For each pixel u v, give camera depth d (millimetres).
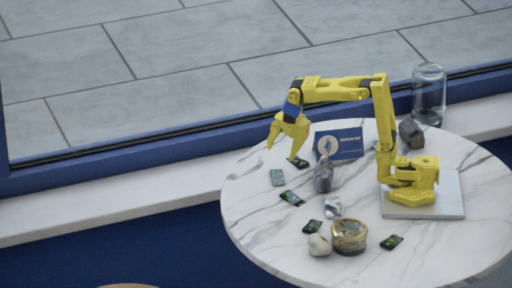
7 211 3313
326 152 3122
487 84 3693
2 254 3307
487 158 3132
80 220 3287
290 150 3161
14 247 3309
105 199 3349
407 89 3641
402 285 2780
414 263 2836
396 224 2939
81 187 3389
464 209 2981
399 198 2972
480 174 3083
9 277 3345
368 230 2857
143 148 3429
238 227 2933
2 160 3306
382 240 2896
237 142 3509
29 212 3309
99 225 3311
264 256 2855
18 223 3275
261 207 2989
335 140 3121
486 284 3249
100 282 3443
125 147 3433
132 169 3441
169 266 3492
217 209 3459
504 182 3059
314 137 3125
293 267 2827
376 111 2901
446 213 2950
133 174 3431
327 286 2780
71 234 3346
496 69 3711
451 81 3672
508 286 3237
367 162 3122
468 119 3621
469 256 2853
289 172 3092
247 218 2958
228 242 3520
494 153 3679
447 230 2923
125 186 3391
